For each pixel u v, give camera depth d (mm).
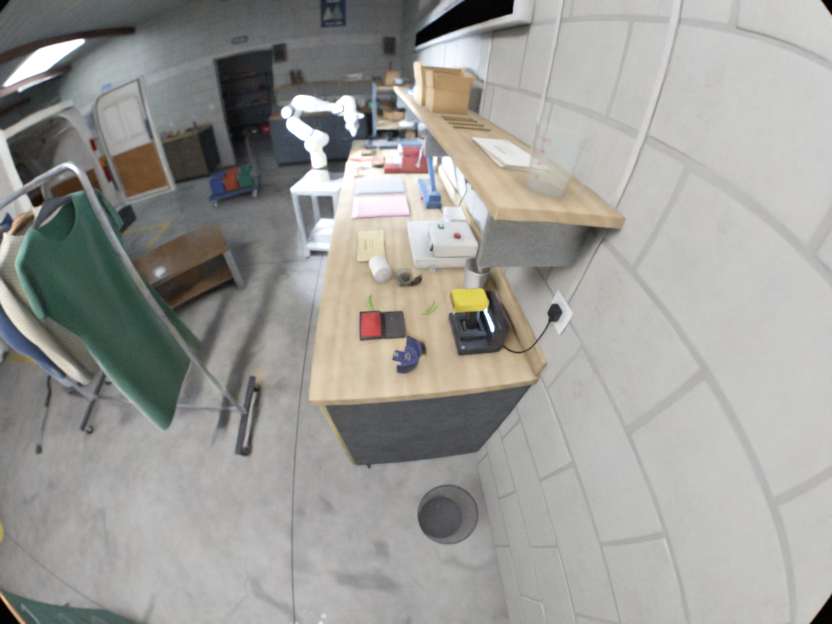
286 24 3138
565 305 659
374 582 967
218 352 1798
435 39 1468
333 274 1081
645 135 357
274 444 1410
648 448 393
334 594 905
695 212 301
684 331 340
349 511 1207
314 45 3483
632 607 302
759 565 112
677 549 267
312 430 1497
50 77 1602
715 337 282
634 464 421
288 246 2732
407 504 1254
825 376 110
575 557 536
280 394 1634
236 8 2701
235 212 3262
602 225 455
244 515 1108
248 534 1043
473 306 763
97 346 640
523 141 790
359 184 1668
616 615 332
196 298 2154
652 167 367
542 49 579
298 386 1686
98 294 666
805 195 126
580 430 605
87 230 595
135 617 508
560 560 598
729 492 213
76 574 487
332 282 1048
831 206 93
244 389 1626
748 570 125
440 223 1169
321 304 966
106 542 739
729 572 154
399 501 1263
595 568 453
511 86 795
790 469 130
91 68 2281
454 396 817
